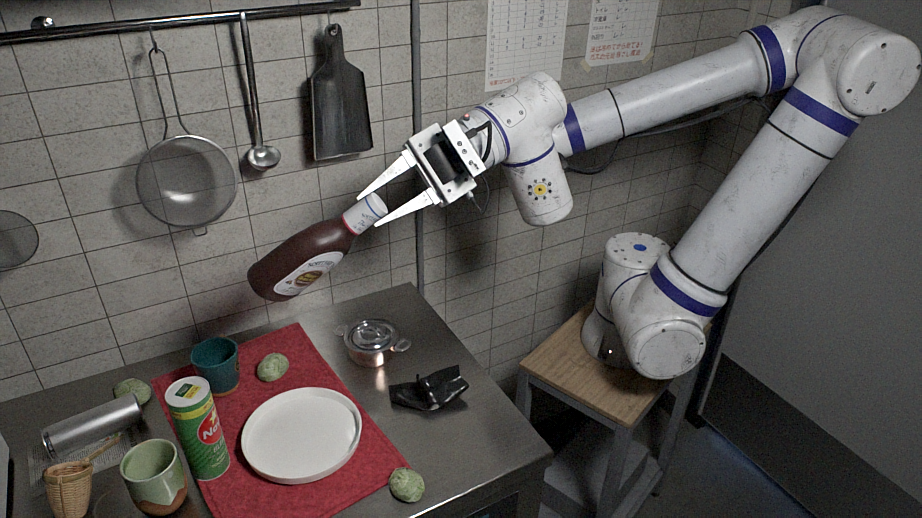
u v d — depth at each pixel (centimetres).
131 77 103.0
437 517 103.5
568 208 112.6
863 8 142.6
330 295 145.4
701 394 222.4
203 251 124.4
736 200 113.5
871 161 150.0
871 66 96.5
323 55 117.4
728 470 212.5
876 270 155.7
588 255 185.5
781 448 196.5
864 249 157.1
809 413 184.1
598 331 151.5
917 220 144.1
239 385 123.3
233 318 135.4
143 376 125.2
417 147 98.1
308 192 129.8
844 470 178.0
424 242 151.8
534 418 213.7
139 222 115.3
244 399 120.2
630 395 142.9
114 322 122.2
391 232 145.4
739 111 173.1
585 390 143.9
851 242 159.7
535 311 185.8
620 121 117.7
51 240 109.0
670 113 117.7
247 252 129.4
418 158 99.1
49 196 105.4
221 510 99.7
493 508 113.3
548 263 178.2
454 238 156.0
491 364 187.6
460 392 120.1
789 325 182.8
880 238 152.8
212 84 110.0
